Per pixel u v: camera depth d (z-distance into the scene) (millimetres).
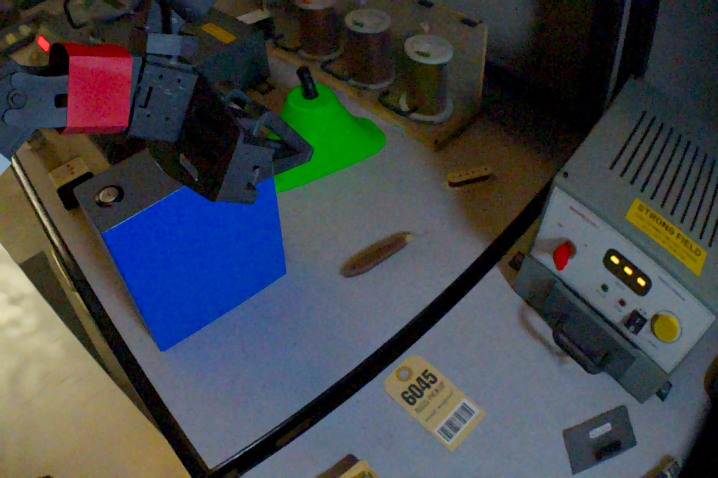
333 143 689
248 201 286
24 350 812
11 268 955
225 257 539
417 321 527
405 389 466
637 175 352
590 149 393
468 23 629
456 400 438
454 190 631
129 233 458
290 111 683
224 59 840
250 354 548
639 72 499
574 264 395
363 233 625
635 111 405
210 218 498
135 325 612
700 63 458
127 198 466
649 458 294
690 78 489
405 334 527
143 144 849
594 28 546
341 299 568
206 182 288
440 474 391
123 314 628
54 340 815
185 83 308
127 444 658
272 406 497
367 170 699
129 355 584
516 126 680
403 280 561
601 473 314
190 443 489
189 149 309
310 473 434
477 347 472
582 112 617
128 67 281
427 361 481
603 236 348
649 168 351
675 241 290
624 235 324
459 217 599
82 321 1600
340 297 570
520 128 675
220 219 505
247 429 486
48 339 819
